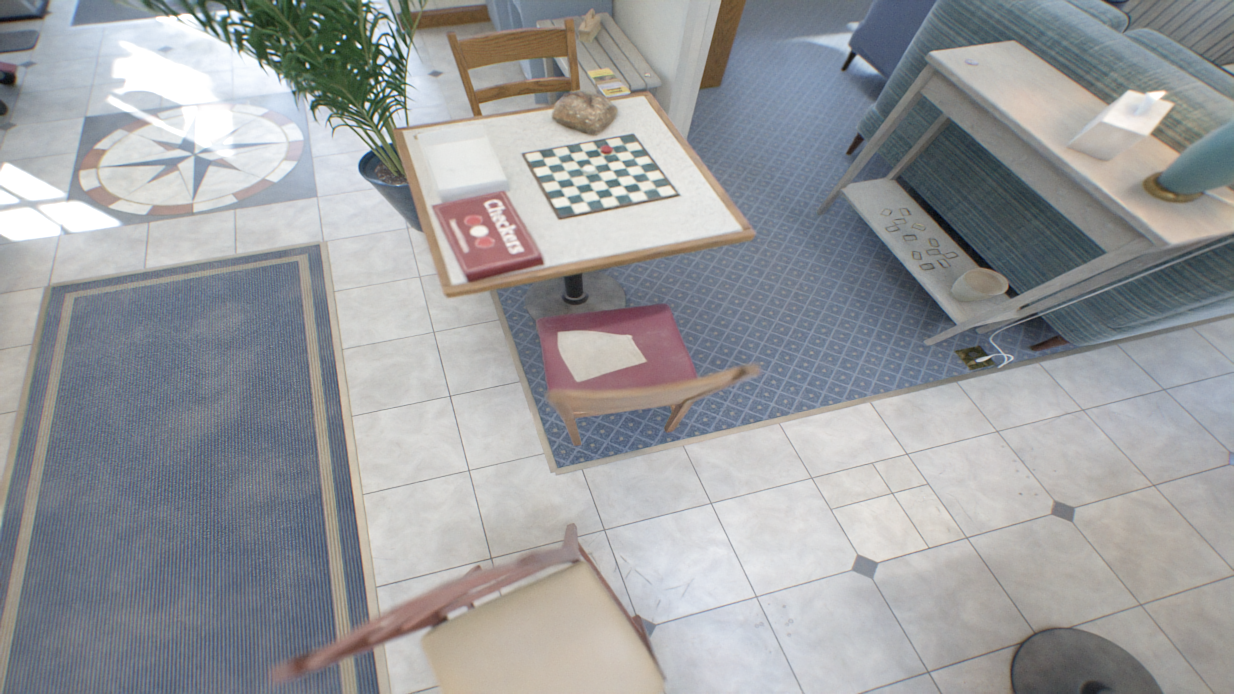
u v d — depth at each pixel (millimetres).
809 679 1231
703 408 1597
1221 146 912
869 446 1539
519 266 944
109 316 1745
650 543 1387
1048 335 1755
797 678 1232
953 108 1329
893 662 1251
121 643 1251
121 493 1438
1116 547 1398
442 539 1386
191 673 1221
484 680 837
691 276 1869
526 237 958
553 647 860
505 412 1581
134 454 1497
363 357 1675
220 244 1919
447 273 956
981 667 1248
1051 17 1286
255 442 1520
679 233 1015
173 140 2223
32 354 1662
